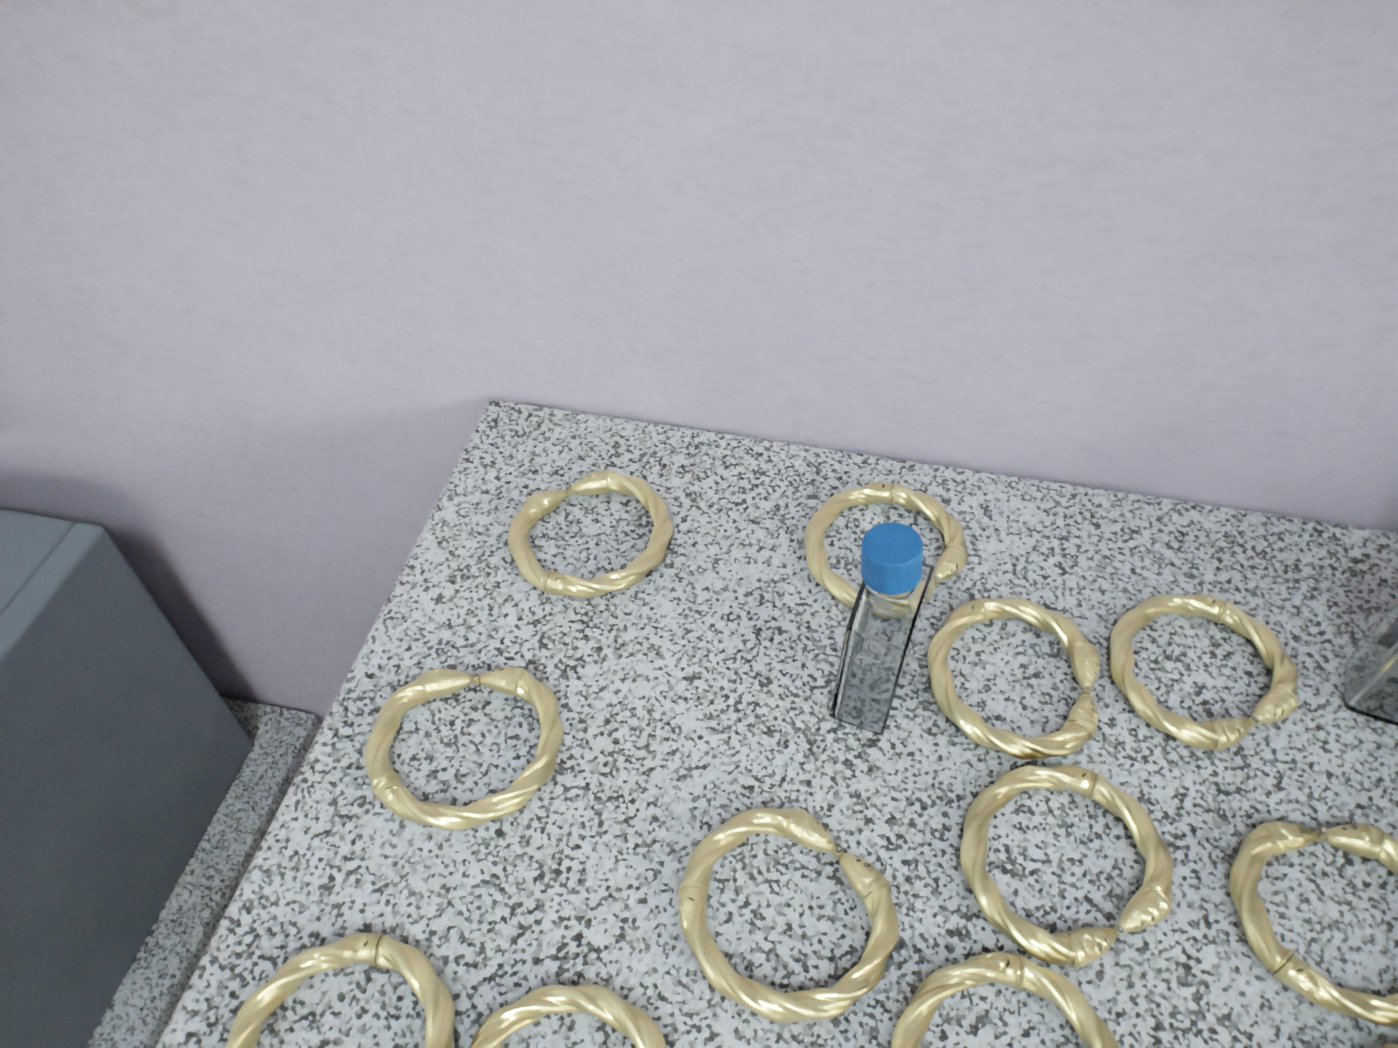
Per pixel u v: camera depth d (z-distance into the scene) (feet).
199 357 1.926
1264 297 1.374
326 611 2.552
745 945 1.196
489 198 1.517
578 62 1.328
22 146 1.631
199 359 1.931
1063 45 1.188
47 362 2.035
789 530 1.618
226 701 3.034
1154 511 1.644
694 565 1.571
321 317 1.778
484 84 1.380
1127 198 1.311
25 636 2.022
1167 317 1.428
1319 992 1.134
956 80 1.244
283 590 2.518
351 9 1.339
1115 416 1.577
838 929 1.208
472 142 1.452
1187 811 1.305
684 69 1.306
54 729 2.141
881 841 1.279
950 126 1.288
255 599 2.582
